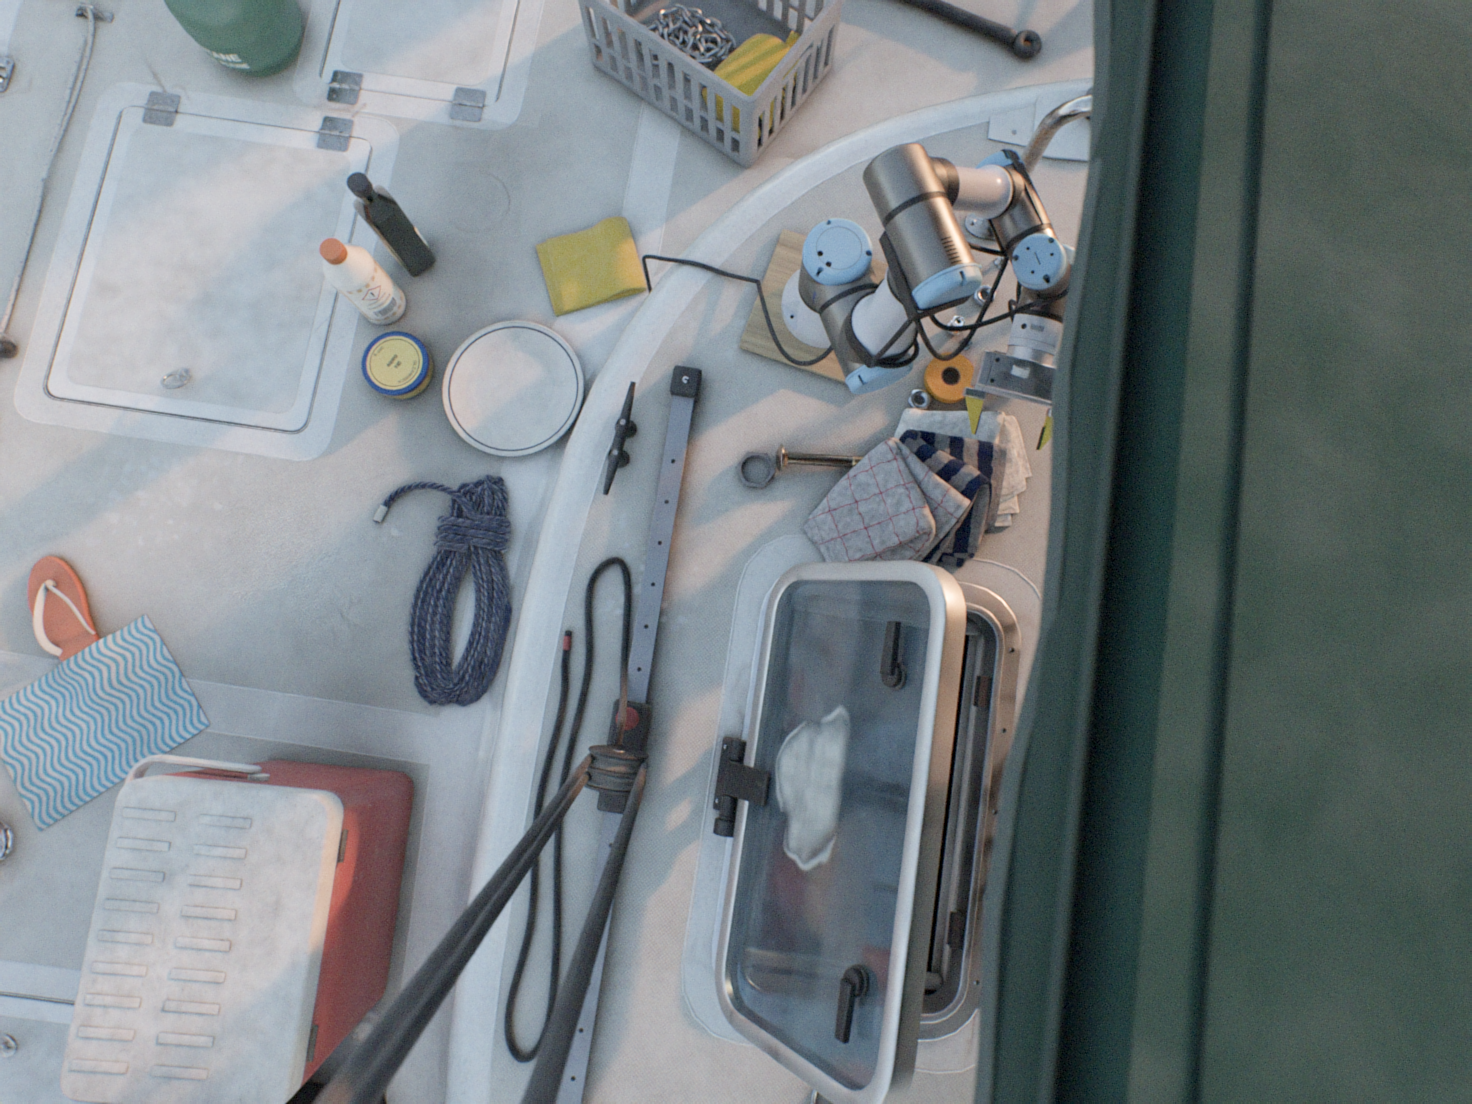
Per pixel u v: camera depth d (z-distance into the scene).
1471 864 0.289
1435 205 0.333
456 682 1.640
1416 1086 0.275
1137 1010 0.267
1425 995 0.280
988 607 1.360
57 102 1.817
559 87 1.843
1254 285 0.313
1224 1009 0.270
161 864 1.244
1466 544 0.307
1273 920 0.277
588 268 1.769
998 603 1.363
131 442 1.713
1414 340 0.320
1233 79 0.329
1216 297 0.310
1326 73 0.336
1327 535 0.300
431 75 1.841
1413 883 0.286
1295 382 0.309
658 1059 1.260
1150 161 0.329
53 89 1.821
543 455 1.725
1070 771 0.299
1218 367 0.305
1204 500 0.296
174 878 1.241
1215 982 0.271
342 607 1.674
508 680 1.361
